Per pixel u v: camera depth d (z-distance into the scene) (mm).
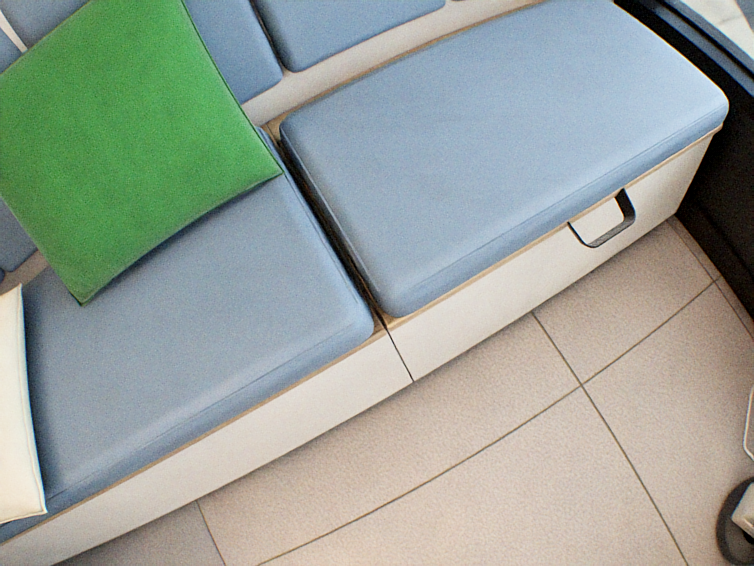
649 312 947
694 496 781
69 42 427
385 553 869
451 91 663
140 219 571
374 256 583
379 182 622
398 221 594
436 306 668
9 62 443
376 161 636
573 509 833
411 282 565
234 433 690
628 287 977
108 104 476
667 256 983
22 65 421
